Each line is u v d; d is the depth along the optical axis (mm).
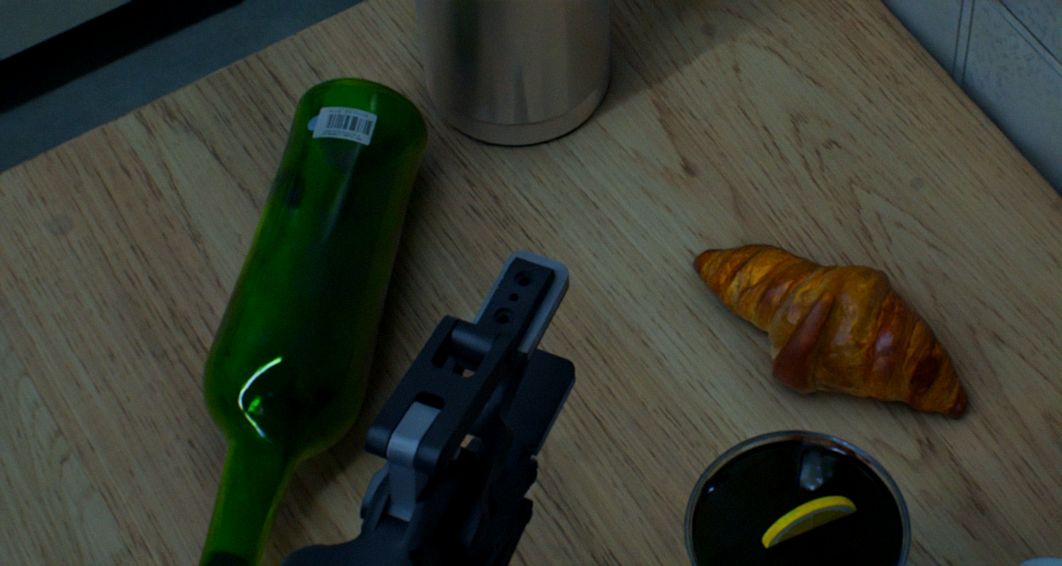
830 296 1256
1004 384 1295
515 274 845
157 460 1272
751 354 1307
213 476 1266
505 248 1349
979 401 1289
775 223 1358
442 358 812
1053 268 1339
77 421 1286
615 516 1250
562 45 1331
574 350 1310
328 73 1424
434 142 1393
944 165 1381
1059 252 1345
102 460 1272
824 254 1345
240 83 1420
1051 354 1306
